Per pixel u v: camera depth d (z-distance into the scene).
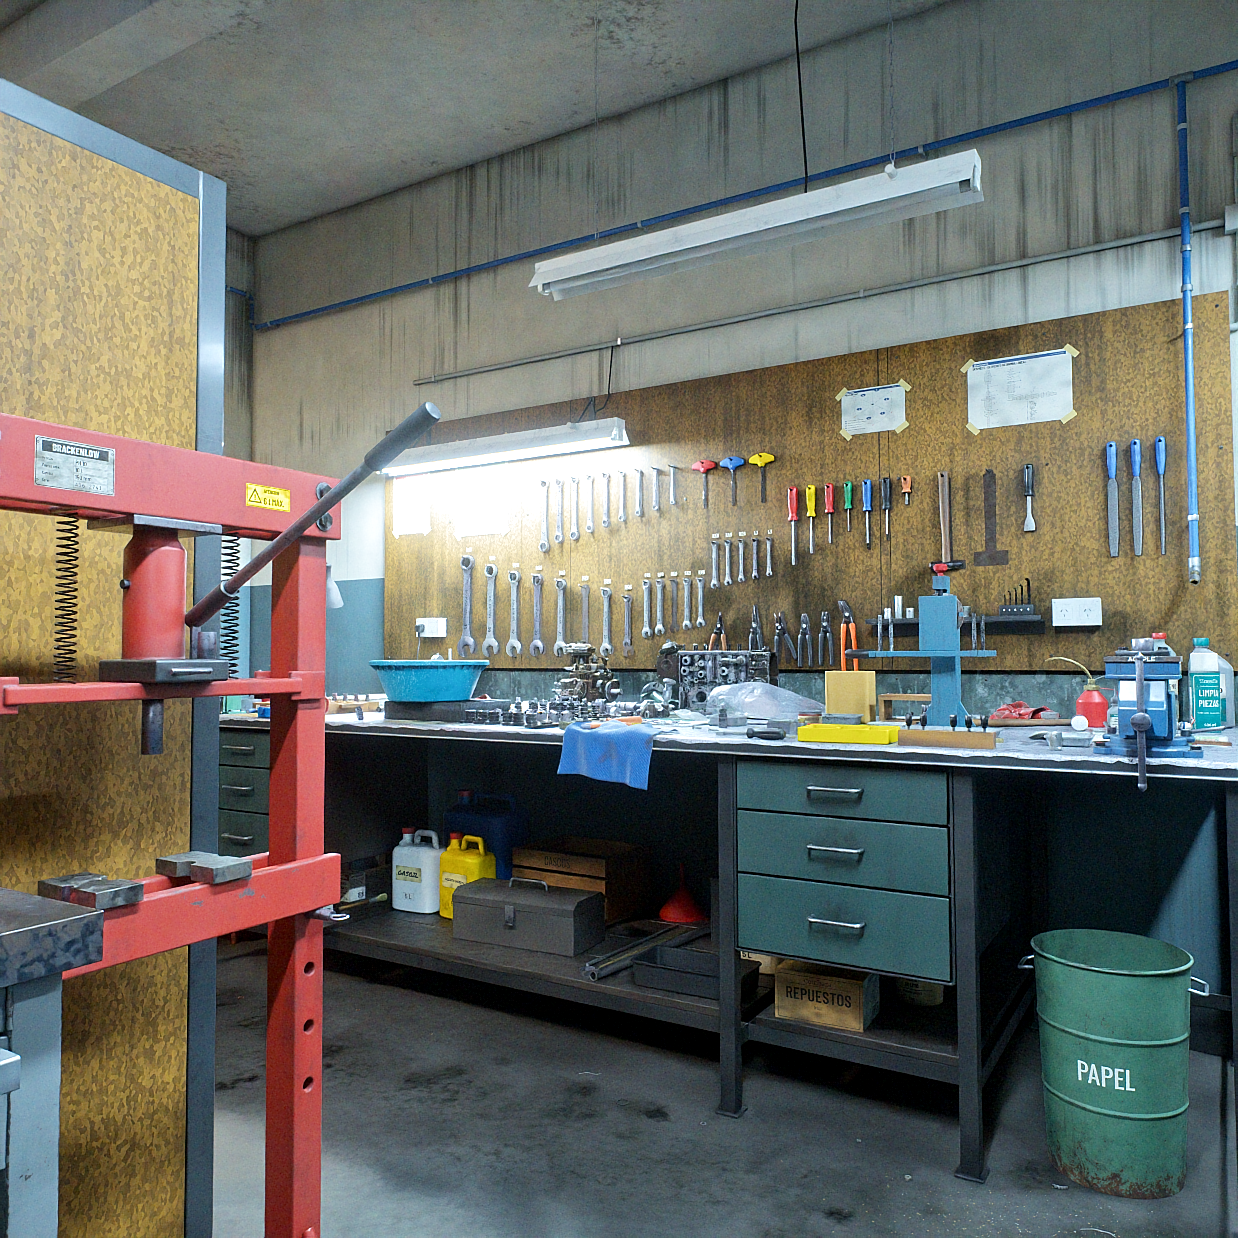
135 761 1.493
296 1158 1.362
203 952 1.583
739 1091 2.368
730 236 2.485
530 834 3.926
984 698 3.026
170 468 1.204
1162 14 2.850
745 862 2.350
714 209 3.590
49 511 1.158
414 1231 1.883
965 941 2.085
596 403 3.790
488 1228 1.892
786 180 3.446
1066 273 2.961
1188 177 2.801
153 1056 1.505
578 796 3.812
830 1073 2.585
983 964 2.852
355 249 4.560
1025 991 2.952
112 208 1.484
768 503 3.403
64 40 3.077
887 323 3.241
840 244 3.335
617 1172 2.095
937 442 3.109
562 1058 2.688
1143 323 2.817
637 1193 2.013
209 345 1.621
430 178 4.329
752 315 3.473
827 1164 2.124
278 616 1.412
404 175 4.301
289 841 1.384
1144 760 1.806
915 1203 1.972
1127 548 2.818
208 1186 1.580
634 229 3.767
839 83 3.356
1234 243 2.737
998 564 3.000
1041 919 2.881
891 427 3.185
